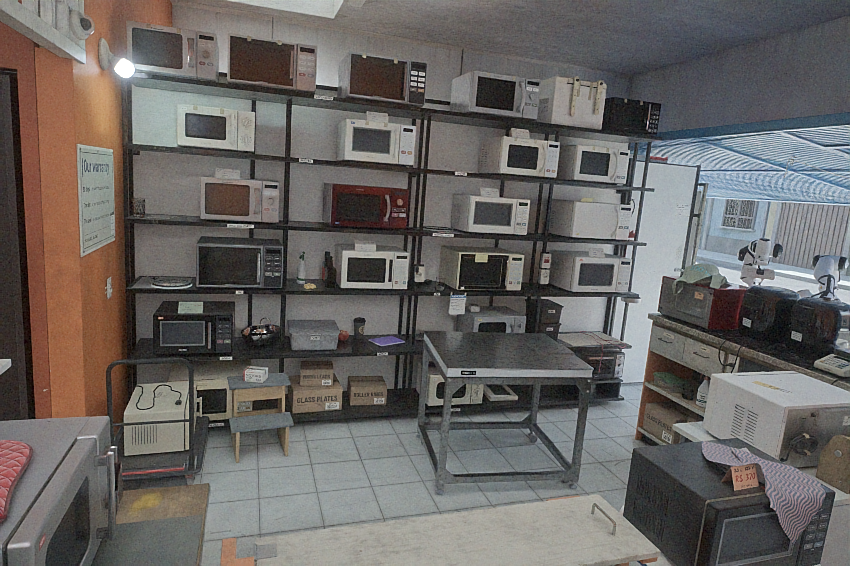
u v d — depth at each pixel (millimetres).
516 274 4220
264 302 4134
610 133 4226
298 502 3010
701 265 3692
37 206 2549
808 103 4869
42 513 933
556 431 4163
